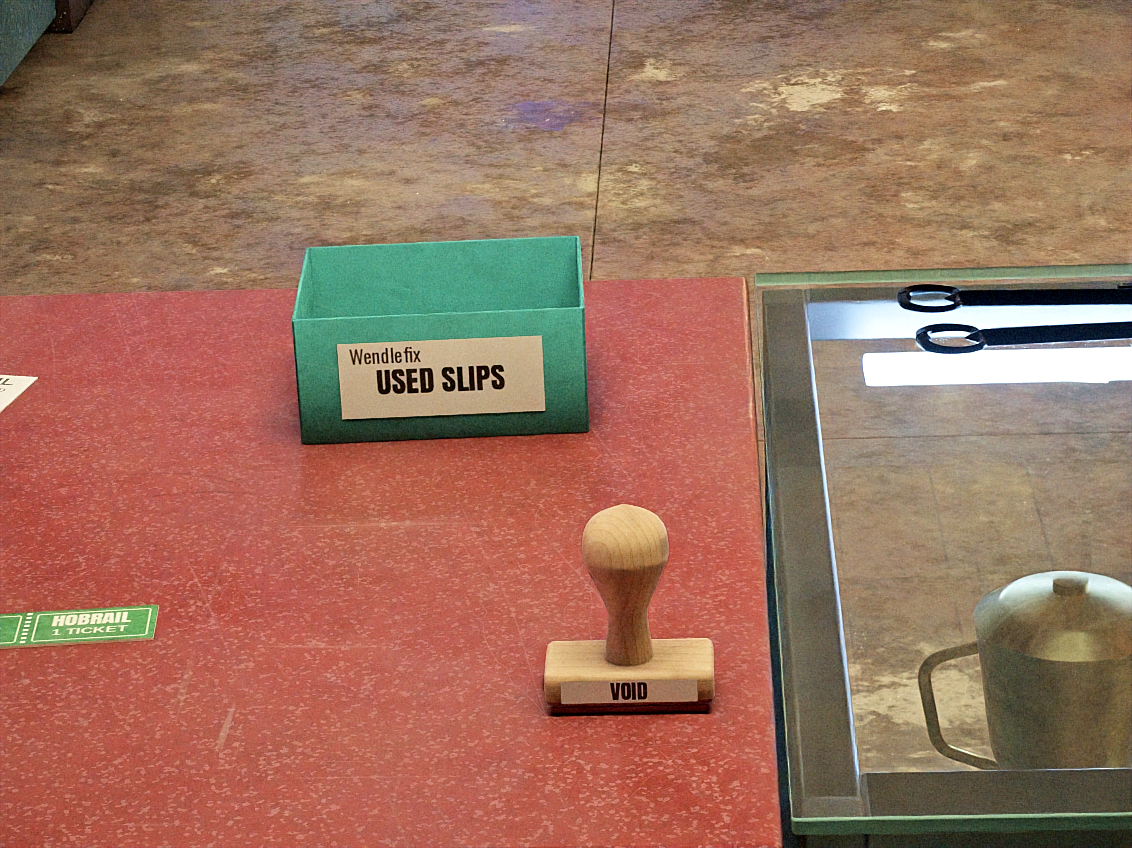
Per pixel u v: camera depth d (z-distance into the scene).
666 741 1.047
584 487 1.259
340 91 5.319
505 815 1.003
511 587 1.170
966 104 5.082
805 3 5.769
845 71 5.306
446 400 1.307
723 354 1.398
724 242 4.456
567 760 1.037
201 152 5.002
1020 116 5.003
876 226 4.497
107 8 5.959
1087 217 4.496
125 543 1.224
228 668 1.114
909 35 5.517
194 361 1.418
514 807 1.008
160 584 1.186
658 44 5.530
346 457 1.300
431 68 5.438
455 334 1.296
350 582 1.180
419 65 5.461
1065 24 5.545
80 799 1.025
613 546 1.041
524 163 4.869
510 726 1.062
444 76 5.383
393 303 1.394
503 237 4.520
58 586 1.188
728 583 1.165
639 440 1.305
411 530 1.225
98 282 4.402
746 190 4.687
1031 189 4.633
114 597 1.176
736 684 1.085
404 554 1.203
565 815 1.002
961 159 4.793
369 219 4.628
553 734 1.055
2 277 4.441
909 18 5.631
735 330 1.427
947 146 4.861
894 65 5.330
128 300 1.503
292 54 5.570
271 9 5.897
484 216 4.619
